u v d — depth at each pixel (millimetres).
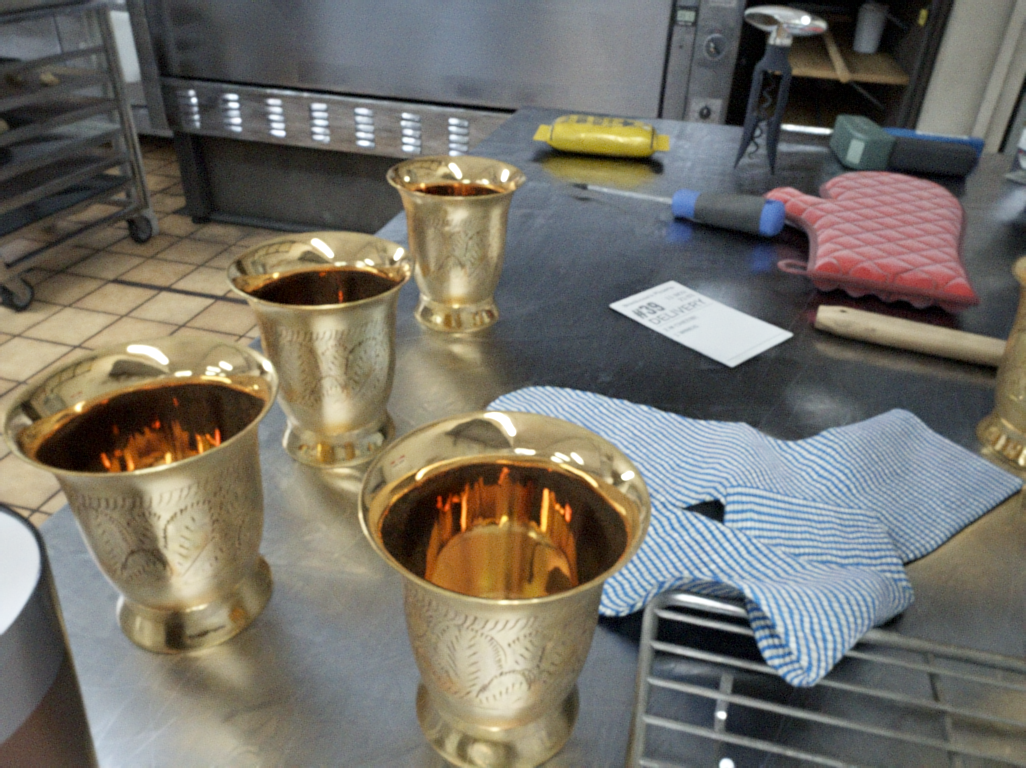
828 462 412
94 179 2765
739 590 300
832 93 2982
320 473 403
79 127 2675
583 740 282
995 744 287
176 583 286
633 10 2210
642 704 270
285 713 286
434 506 274
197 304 2458
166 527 270
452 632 231
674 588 316
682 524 372
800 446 428
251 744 275
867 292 605
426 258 512
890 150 894
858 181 782
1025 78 1837
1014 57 1752
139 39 2631
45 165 2603
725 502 373
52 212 2422
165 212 3123
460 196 552
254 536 306
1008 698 304
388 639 316
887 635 301
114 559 278
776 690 303
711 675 308
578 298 591
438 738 274
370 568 348
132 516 264
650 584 343
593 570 271
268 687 295
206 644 308
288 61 2537
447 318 535
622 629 325
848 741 286
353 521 374
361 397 390
